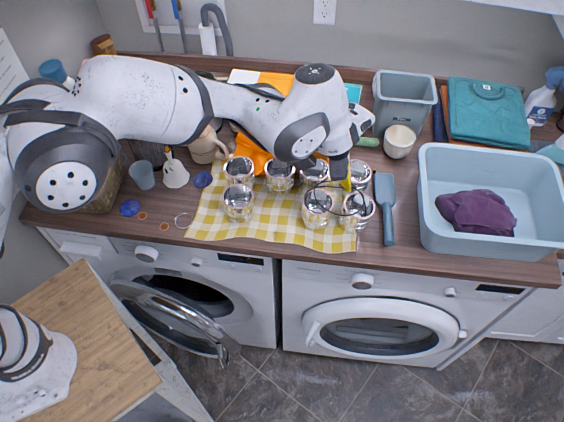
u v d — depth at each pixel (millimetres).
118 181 1176
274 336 1730
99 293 961
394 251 1066
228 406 1778
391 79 1214
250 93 765
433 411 1755
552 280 1015
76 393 834
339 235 1093
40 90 516
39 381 771
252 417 1753
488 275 1026
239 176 1177
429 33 1320
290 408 1773
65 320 923
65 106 498
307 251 1068
